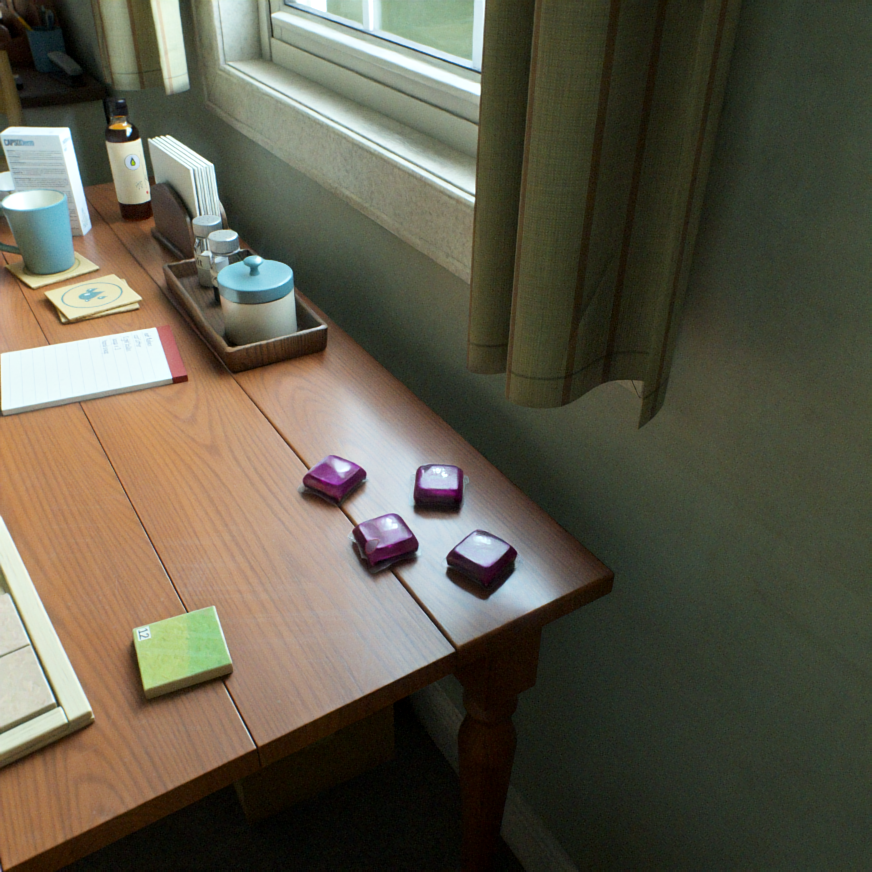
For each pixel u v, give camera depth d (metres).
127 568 0.713
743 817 0.799
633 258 0.582
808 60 0.520
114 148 1.279
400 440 0.868
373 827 1.313
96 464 0.830
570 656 0.986
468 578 0.708
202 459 0.838
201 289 1.132
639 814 0.960
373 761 1.387
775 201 0.569
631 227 0.568
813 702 0.677
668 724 0.858
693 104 0.470
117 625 0.662
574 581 0.706
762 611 0.696
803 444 0.610
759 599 0.694
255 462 0.835
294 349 0.993
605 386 0.782
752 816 0.787
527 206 0.527
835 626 0.635
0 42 2.276
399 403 0.924
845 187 0.524
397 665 0.633
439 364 1.047
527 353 0.580
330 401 0.926
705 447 0.695
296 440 0.866
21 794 0.545
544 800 1.165
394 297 1.097
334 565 0.718
